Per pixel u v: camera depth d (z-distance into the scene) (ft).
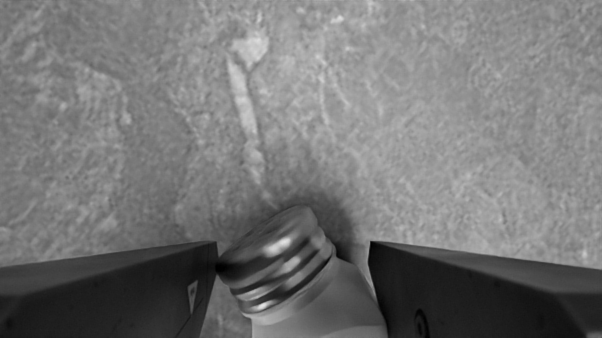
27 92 0.433
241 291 0.351
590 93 0.463
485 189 0.473
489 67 0.453
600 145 0.472
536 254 0.487
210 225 0.463
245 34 0.436
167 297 0.247
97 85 0.435
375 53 0.445
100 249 0.460
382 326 0.330
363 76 0.448
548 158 0.471
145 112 0.442
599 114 0.467
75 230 0.456
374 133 0.457
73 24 0.426
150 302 0.218
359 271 0.415
